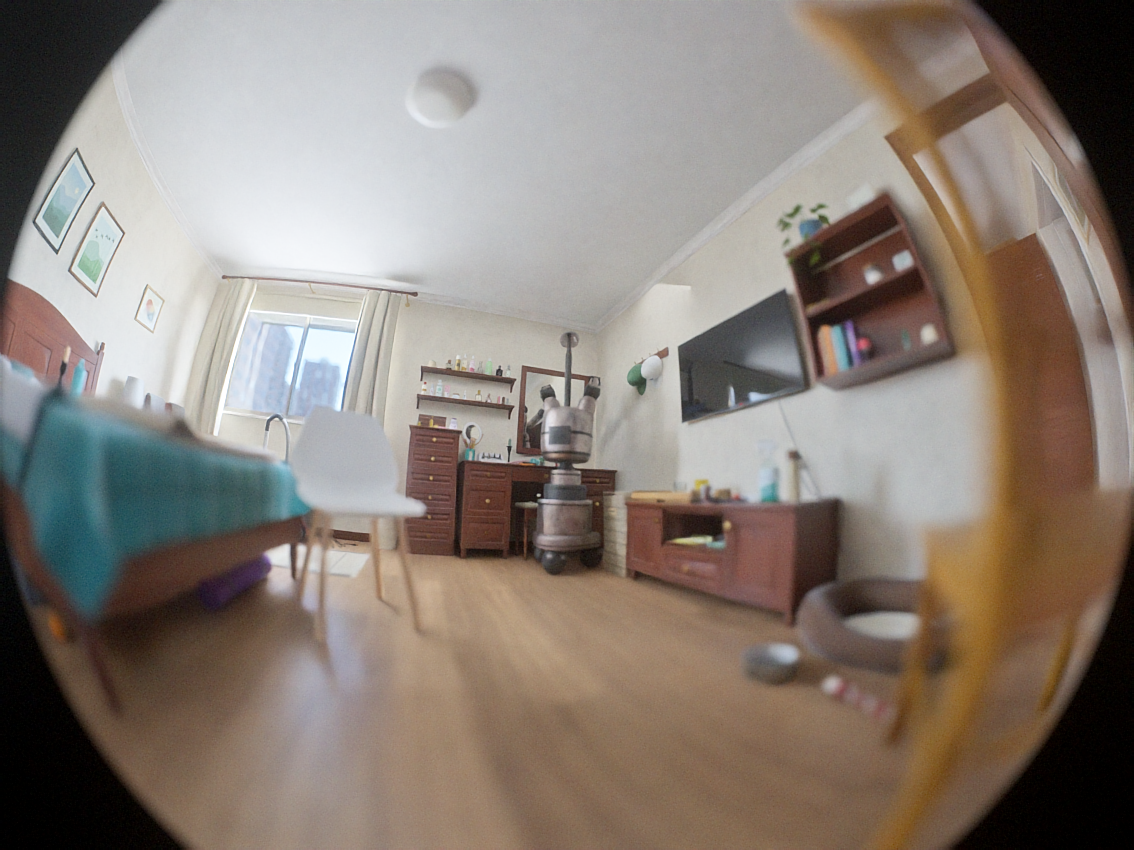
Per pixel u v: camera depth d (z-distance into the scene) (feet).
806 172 4.652
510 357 11.362
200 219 5.007
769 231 5.668
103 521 0.635
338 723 1.476
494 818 0.981
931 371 2.932
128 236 2.737
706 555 4.886
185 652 1.268
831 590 3.139
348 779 0.984
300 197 5.666
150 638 1.060
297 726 1.255
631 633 3.892
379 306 9.199
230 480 2.371
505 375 11.183
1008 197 0.273
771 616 3.934
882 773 0.683
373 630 3.236
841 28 0.413
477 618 4.215
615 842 0.827
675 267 8.568
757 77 3.332
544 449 8.133
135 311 3.802
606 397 11.572
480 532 8.409
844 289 4.219
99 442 0.701
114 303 2.917
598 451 11.674
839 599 3.092
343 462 4.351
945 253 2.531
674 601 5.163
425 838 0.729
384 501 4.349
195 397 6.557
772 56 2.857
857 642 2.097
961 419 2.490
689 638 3.599
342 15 2.046
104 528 0.630
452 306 10.906
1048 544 0.263
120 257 2.695
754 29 2.492
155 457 1.278
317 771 0.938
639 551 6.536
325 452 4.160
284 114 3.455
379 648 2.833
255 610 2.694
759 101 3.776
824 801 0.719
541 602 5.170
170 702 0.655
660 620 4.316
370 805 0.845
